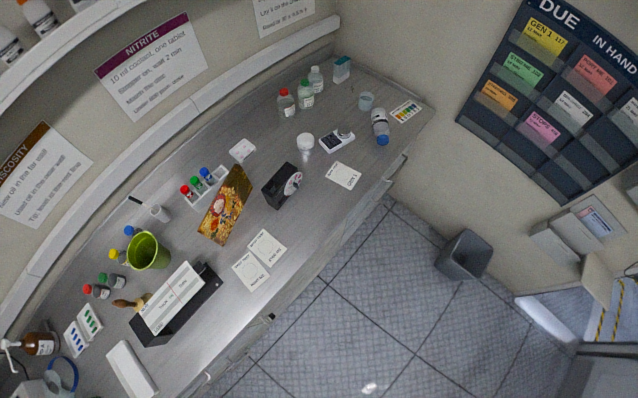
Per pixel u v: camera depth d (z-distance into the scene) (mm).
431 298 1466
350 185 787
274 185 712
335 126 893
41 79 283
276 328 1388
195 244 698
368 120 910
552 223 823
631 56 284
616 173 484
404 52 856
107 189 573
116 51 400
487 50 621
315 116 914
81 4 217
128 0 258
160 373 527
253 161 825
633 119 363
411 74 917
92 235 615
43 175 390
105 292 586
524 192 895
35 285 446
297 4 727
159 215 673
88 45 334
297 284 1050
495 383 1189
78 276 620
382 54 935
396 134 883
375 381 1251
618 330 1204
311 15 819
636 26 236
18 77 180
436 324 1393
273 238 711
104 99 449
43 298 504
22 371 426
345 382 1252
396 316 1423
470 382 1212
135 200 594
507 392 1149
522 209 961
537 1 391
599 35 322
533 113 641
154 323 500
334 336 1373
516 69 584
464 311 1420
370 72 1022
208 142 852
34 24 183
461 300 1452
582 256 804
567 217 741
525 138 713
